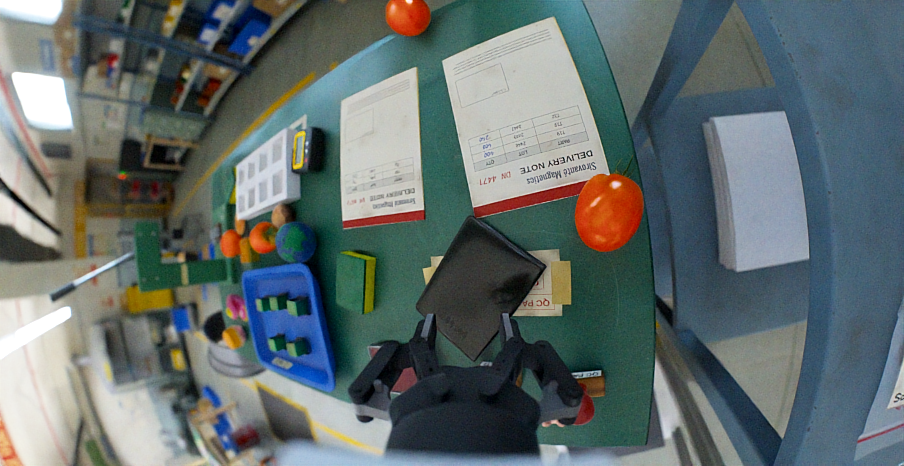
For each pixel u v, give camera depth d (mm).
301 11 1770
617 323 240
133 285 1910
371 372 155
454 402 133
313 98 438
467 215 309
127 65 1509
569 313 262
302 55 1703
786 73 86
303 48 1704
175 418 3542
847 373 58
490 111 291
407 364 185
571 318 261
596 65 238
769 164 279
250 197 510
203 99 2370
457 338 305
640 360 228
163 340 3911
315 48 1627
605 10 831
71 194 2526
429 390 133
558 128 260
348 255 364
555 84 258
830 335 70
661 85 311
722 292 366
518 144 279
